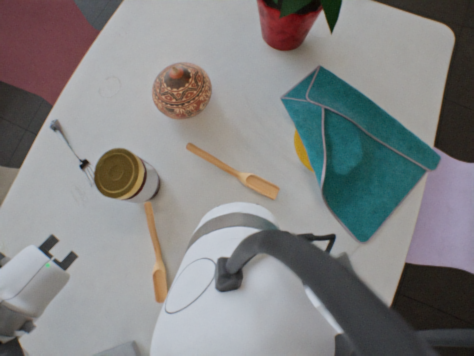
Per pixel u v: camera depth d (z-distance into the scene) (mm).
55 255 399
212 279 95
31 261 235
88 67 473
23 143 1276
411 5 1343
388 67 441
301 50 455
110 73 466
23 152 1265
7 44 613
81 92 461
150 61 466
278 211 397
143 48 474
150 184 356
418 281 1033
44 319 377
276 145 419
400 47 450
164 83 366
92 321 374
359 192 393
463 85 1220
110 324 372
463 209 631
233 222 145
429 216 671
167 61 463
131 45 477
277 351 70
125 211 409
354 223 384
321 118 408
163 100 375
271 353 69
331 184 392
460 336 67
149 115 441
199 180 413
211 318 78
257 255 110
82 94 460
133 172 313
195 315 82
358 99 415
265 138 422
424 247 646
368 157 399
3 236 410
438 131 1173
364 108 415
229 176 412
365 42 454
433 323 992
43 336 372
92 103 454
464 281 1021
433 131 411
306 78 438
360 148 397
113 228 404
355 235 380
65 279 251
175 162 421
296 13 360
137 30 485
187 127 433
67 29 737
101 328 371
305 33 404
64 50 760
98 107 451
